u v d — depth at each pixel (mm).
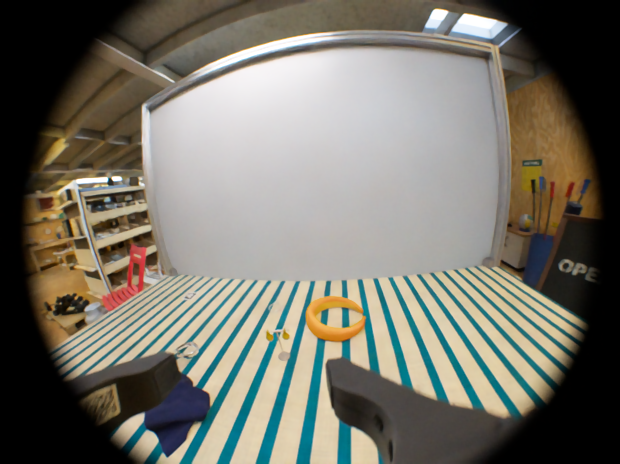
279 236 712
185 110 618
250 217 708
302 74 537
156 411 175
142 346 343
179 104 612
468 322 364
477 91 441
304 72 533
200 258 799
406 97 511
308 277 742
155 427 155
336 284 698
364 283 680
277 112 589
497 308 367
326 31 1138
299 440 182
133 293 1077
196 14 703
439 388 227
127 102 1370
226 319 517
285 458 153
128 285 1177
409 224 634
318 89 549
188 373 298
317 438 185
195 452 143
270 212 692
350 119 567
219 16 756
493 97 428
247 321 512
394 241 658
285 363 358
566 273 578
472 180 548
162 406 189
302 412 235
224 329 470
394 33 406
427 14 790
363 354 363
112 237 1527
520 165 1484
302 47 490
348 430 194
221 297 645
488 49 347
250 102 587
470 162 532
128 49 711
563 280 589
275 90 565
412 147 561
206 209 726
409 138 554
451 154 540
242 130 621
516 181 1603
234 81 566
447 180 569
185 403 208
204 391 252
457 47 382
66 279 1992
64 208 1154
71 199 1072
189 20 732
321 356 374
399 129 551
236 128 621
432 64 448
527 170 1384
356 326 426
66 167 1952
